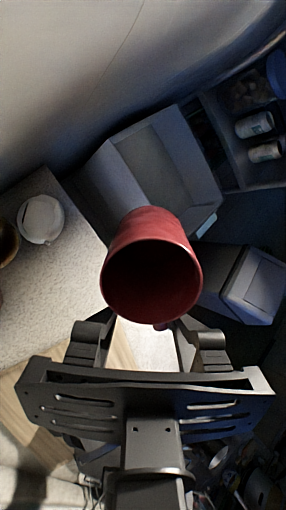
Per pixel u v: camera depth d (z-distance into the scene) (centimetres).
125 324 50.5
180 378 10.8
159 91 39.8
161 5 11.7
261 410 9.8
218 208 183.6
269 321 91.1
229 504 103.4
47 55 10.2
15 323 37.3
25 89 12.1
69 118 24.9
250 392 9.3
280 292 94.5
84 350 12.0
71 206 40.8
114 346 47.6
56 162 45.9
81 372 10.5
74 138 36.7
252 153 62.5
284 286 95.0
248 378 10.7
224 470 103.8
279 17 30.6
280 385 219.1
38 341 40.0
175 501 5.3
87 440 32.6
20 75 10.3
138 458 6.9
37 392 9.0
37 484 39.1
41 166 36.7
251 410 9.7
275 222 246.1
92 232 43.7
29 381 9.3
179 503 5.3
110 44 12.9
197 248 138.1
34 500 36.7
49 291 40.4
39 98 14.8
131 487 5.9
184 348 16.6
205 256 127.9
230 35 24.0
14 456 37.8
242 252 107.5
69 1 8.1
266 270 99.8
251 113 64.8
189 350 16.5
